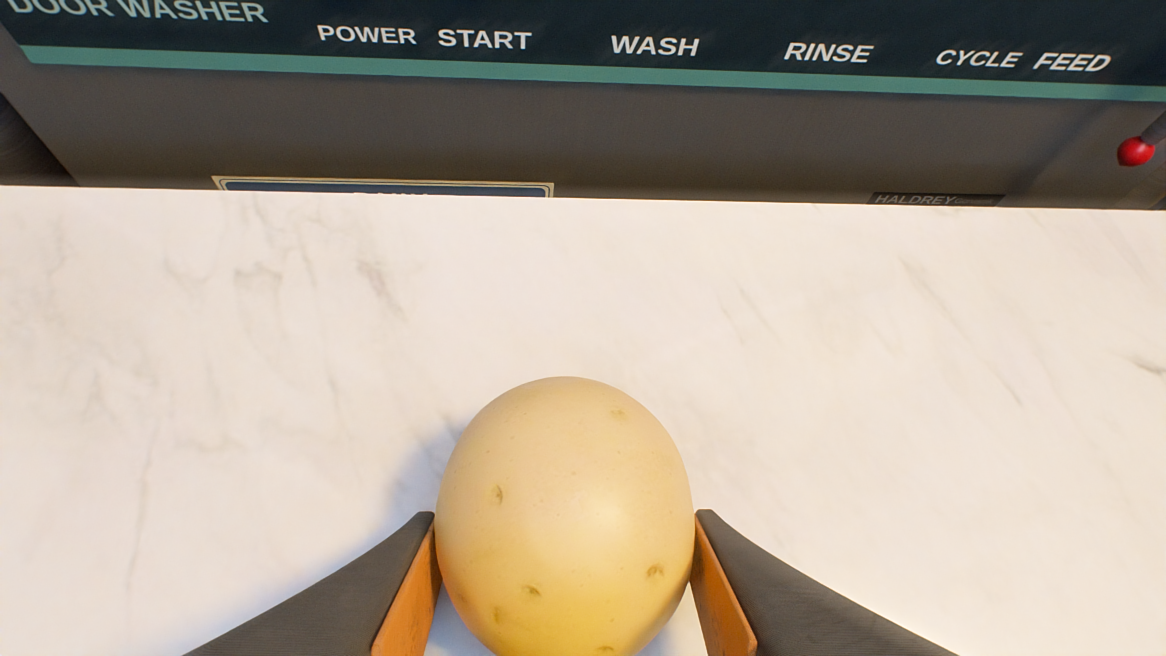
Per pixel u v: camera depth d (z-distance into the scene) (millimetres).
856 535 164
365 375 171
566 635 116
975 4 340
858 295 193
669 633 151
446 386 171
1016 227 208
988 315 193
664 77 372
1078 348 191
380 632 99
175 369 167
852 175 455
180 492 155
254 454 160
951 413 180
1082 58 372
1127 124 424
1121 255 206
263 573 150
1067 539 168
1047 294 198
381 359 173
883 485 170
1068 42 363
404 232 189
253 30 336
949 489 171
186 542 151
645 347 180
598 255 191
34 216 182
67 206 184
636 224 197
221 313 175
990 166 453
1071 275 202
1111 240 209
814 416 176
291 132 400
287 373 169
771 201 476
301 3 324
